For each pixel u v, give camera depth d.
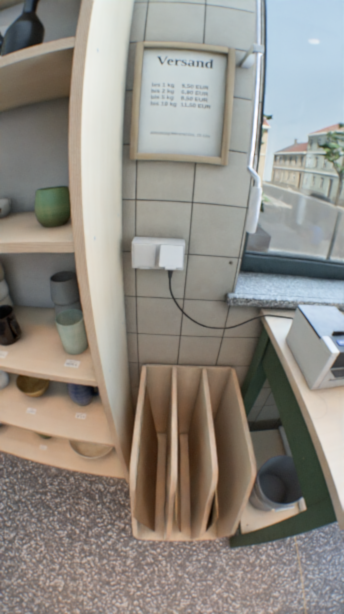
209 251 0.696
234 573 0.557
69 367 0.568
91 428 0.767
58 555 0.573
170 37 0.384
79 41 0.203
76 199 0.334
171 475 0.553
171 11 0.335
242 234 0.669
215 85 0.455
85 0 0.158
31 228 0.443
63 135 0.512
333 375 0.435
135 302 0.787
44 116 0.479
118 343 0.700
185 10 0.332
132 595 0.457
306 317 0.538
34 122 0.484
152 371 0.928
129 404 0.958
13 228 0.449
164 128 0.520
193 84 0.456
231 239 0.676
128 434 0.925
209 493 0.554
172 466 0.571
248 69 0.427
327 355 0.437
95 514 0.802
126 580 0.524
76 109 0.263
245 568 0.574
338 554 0.518
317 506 0.321
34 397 0.813
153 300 0.782
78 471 0.991
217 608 0.398
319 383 0.470
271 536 0.434
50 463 0.922
